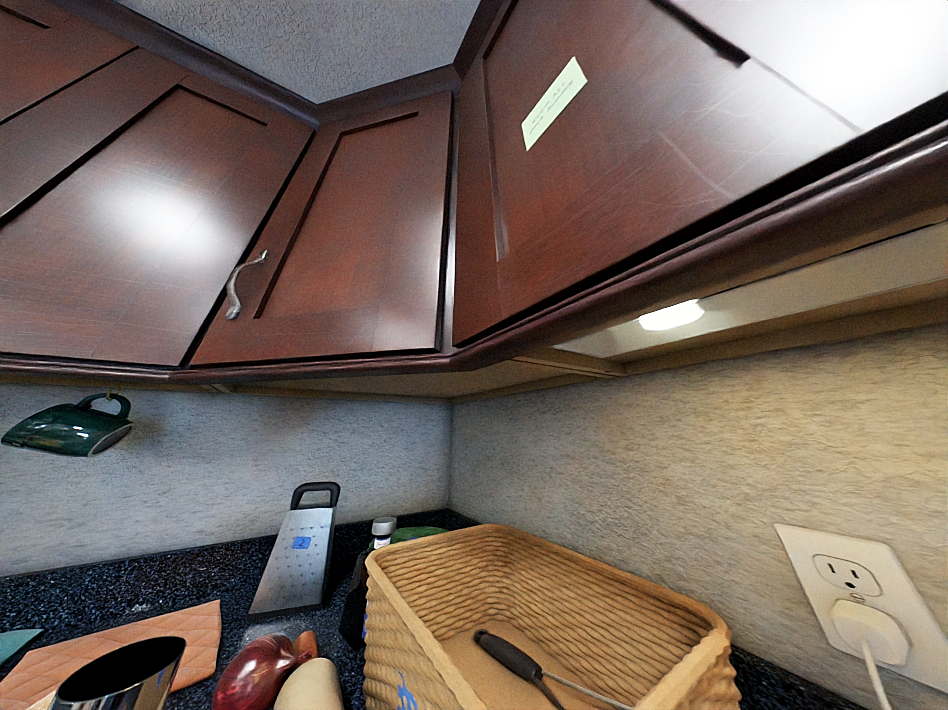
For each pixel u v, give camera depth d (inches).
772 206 4.02
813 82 4.00
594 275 6.55
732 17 5.29
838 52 3.85
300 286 17.15
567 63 10.92
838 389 10.73
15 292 13.91
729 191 4.54
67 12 21.22
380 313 13.97
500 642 14.42
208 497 22.30
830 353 11.13
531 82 13.37
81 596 17.26
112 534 19.24
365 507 27.34
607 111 8.17
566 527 18.65
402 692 9.66
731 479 12.57
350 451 28.80
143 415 22.45
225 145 23.56
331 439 28.40
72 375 13.52
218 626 16.36
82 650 14.66
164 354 15.46
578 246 7.15
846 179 3.52
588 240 6.91
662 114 6.50
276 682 11.57
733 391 13.32
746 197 4.36
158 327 15.83
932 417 9.01
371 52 26.81
